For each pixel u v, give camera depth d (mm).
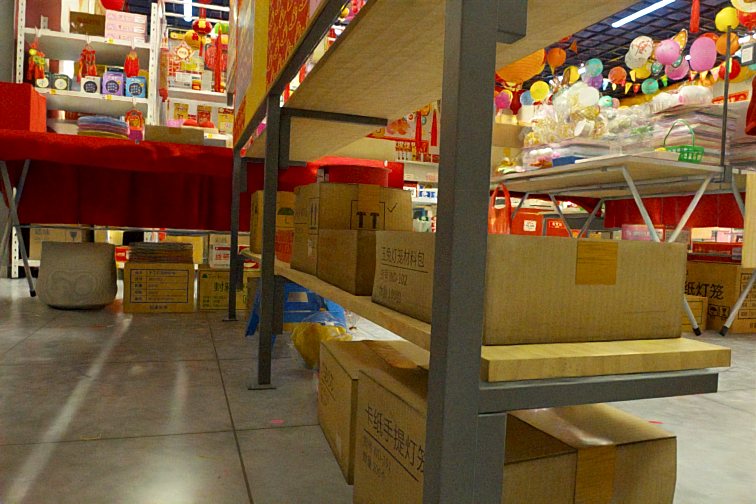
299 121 1540
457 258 399
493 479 424
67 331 1939
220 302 2567
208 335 1990
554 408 638
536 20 756
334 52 933
